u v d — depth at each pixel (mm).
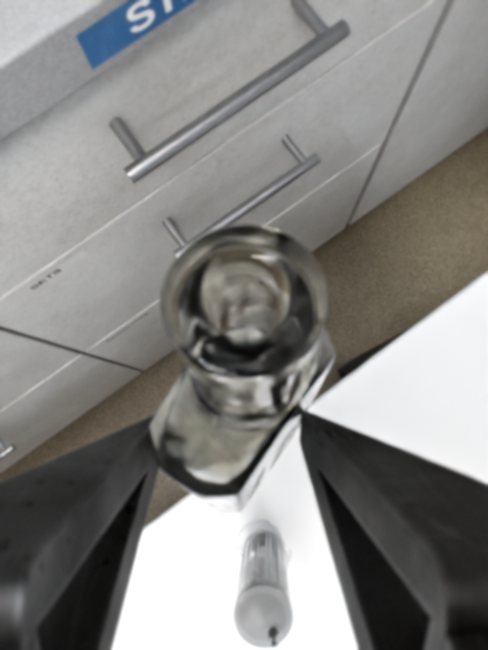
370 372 356
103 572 107
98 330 626
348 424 352
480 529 74
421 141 812
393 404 353
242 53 334
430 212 1130
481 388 353
